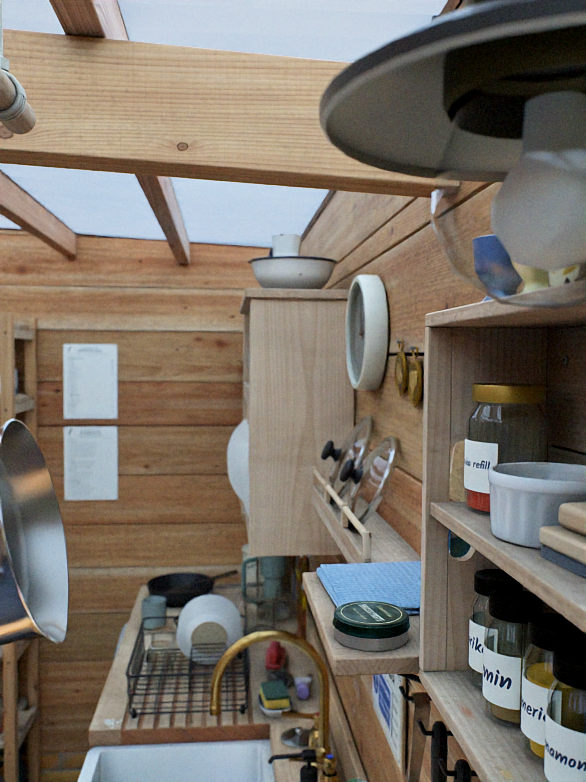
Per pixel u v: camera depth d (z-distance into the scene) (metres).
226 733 1.840
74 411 2.905
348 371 1.459
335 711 1.750
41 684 2.948
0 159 0.890
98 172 1.928
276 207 2.288
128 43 0.853
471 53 0.287
